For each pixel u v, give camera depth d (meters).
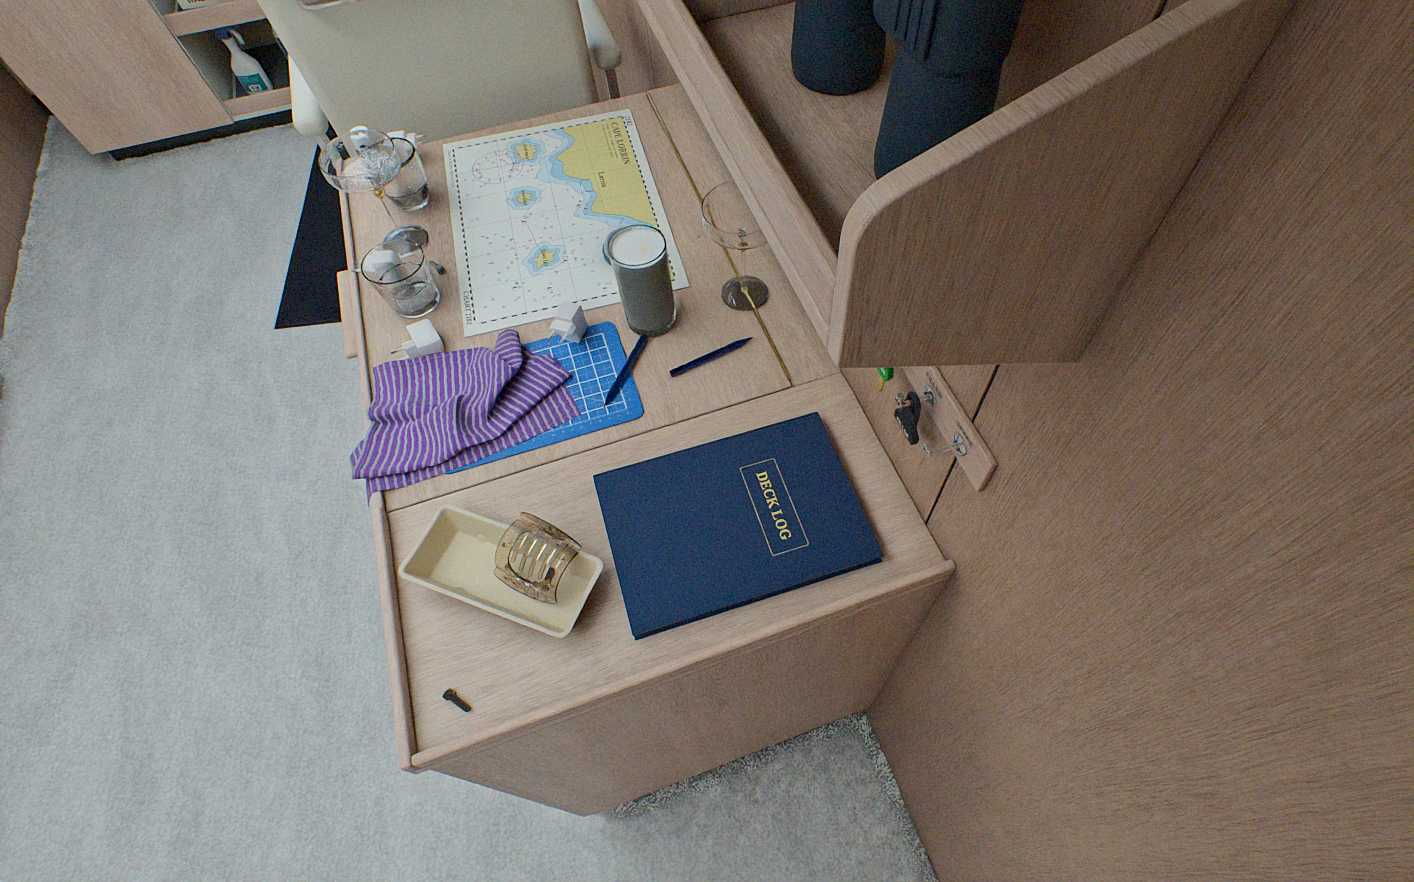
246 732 1.593
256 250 2.369
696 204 1.173
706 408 0.968
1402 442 0.309
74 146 2.672
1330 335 0.324
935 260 0.352
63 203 2.510
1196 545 0.447
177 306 2.250
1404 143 0.274
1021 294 0.404
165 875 1.455
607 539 0.873
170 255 2.366
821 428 0.924
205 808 1.517
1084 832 0.726
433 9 1.161
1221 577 0.435
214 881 1.448
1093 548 0.554
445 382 0.994
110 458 1.968
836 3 0.449
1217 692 0.471
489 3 1.182
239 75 2.578
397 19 1.155
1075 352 0.488
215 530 1.849
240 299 2.259
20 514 1.886
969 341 0.427
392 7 1.139
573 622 0.782
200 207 2.483
